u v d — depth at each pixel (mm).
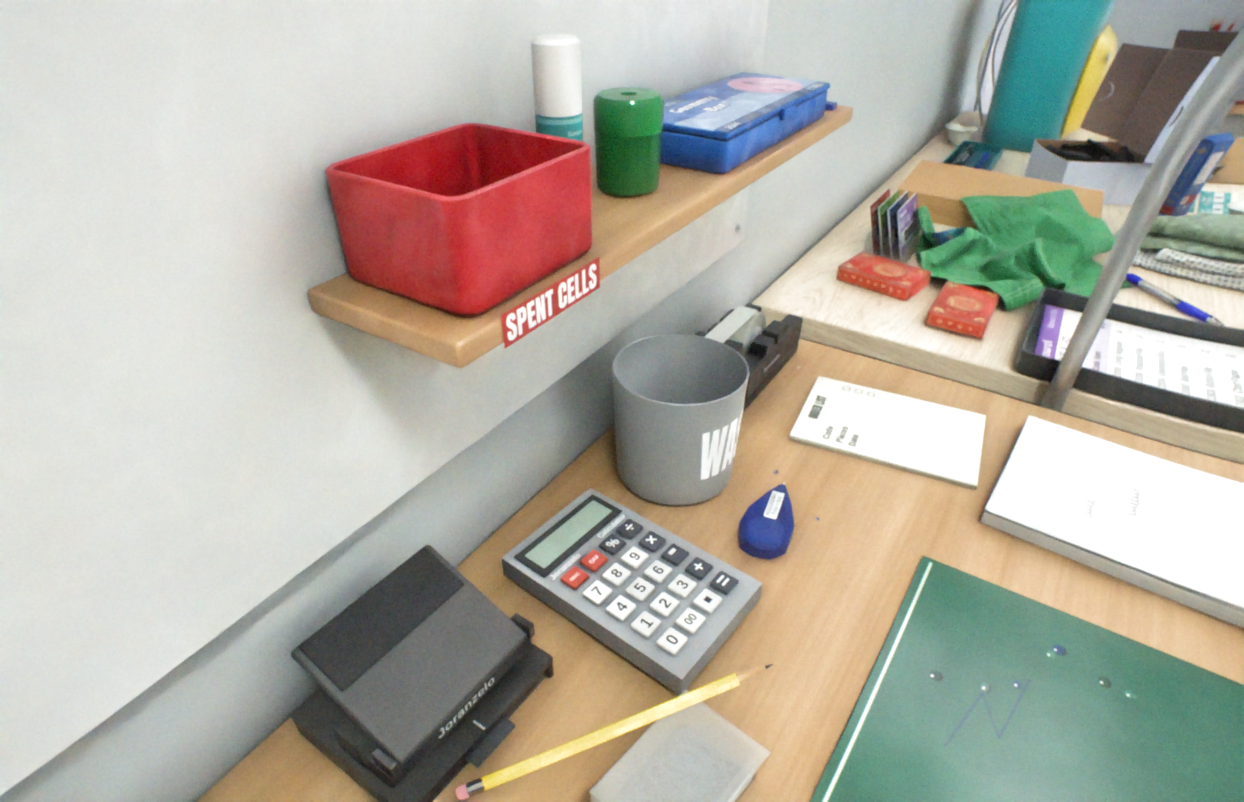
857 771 376
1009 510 522
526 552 478
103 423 255
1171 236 903
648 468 528
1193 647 441
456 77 341
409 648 374
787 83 539
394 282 297
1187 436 640
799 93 510
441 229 265
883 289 840
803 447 606
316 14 272
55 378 237
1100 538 497
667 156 451
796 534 522
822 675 427
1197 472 555
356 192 281
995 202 987
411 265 285
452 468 461
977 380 725
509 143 339
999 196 1008
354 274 310
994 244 957
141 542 282
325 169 288
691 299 692
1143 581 475
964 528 527
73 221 227
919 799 363
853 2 804
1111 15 2610
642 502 550
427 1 313
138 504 276
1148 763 379
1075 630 448
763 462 589
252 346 297
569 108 344
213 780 373
